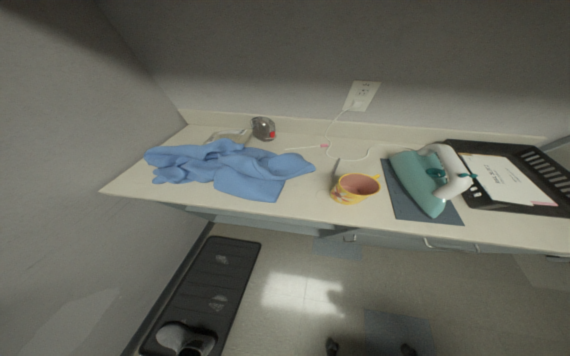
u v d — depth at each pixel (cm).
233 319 82.4
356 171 51.8
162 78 52.5
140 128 53.1
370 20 33.1
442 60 37.8
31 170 34.2
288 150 58.8
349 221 39.8
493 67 37.7
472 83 41.5
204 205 42.6
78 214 43.6
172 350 76.1
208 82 51.6
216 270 99.1
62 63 34.5
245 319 84.3
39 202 36.5
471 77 40.3
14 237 34.4
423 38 34.6
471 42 34.2
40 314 41.6
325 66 42.5
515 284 96.4
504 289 94.6
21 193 33.8
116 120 46.3
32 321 40.5
